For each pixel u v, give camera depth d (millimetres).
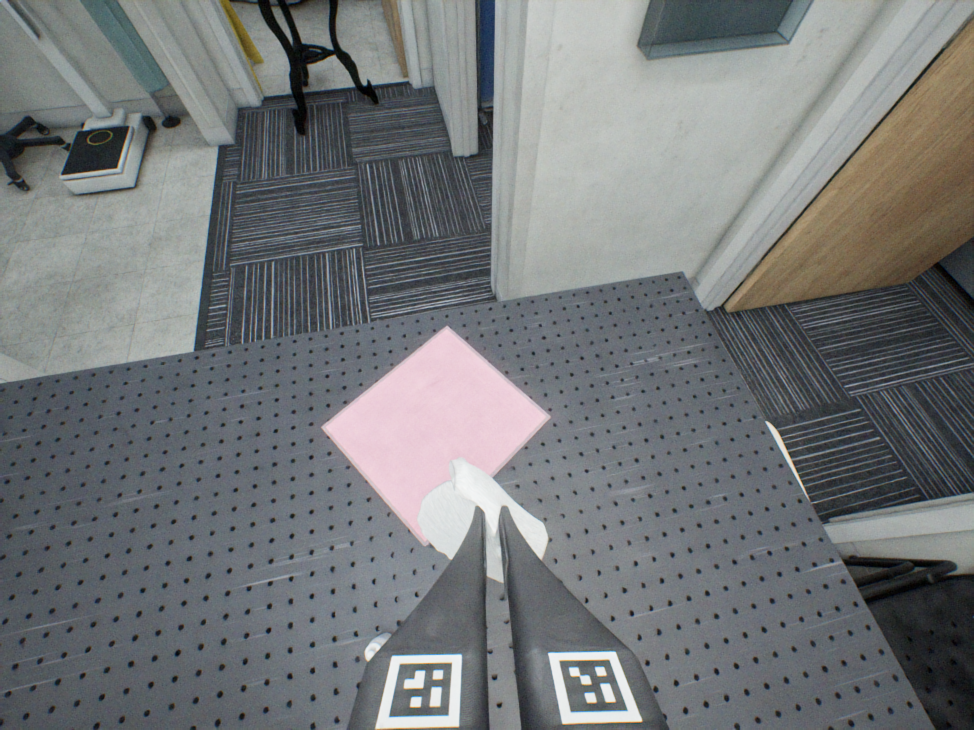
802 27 932
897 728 450
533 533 205
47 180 2123
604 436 601
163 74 1951
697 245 1572
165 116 2324
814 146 1138
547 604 127
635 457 587
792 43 959
